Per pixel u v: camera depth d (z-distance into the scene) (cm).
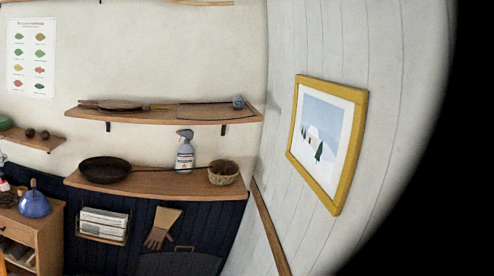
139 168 113.1
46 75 147.7
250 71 104.4
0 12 169.1
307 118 50.6
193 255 86.2
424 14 13.2
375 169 16.9
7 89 157.0
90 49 140.1
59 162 134.6
